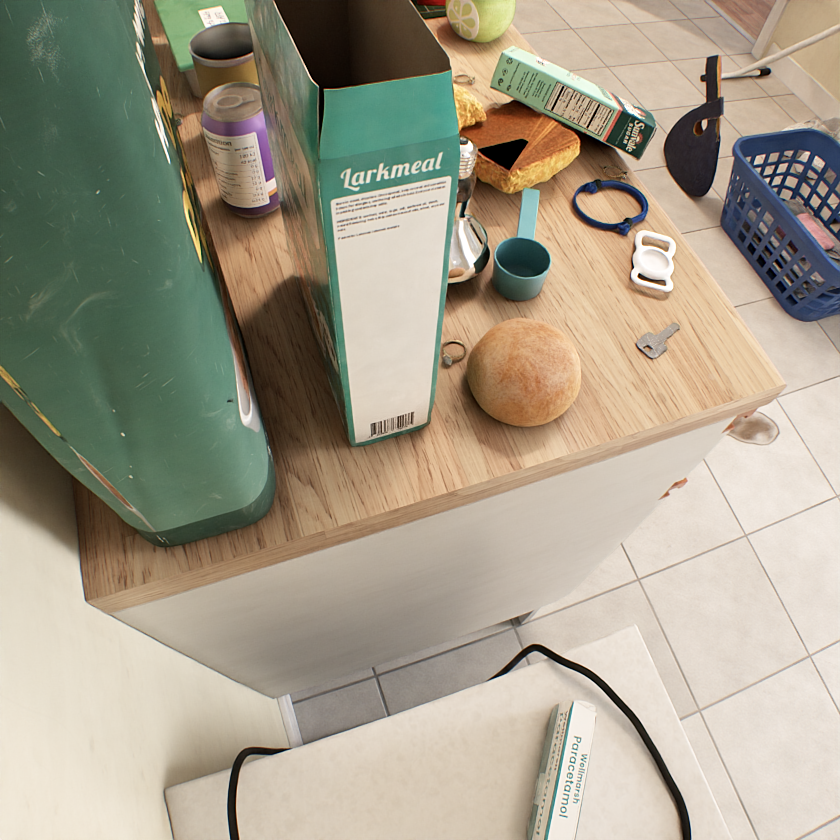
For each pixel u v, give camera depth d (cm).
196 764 54.5
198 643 60.5
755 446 154.3
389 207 28.3
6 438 36.8
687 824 43.9
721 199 197.8
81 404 26.6
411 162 26.5
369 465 47.6
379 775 45.6
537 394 46.3
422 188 28.0
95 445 29.6
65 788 30.9
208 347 28.6
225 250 57.2
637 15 254.5
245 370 40.3
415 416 46.9
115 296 22.6
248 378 41.2
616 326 54.8
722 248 186.8
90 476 31.9
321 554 49.3
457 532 56.4
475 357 48.6
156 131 21.4
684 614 133.9
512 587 89.6
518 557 73.8
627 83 227.2
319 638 76.2
